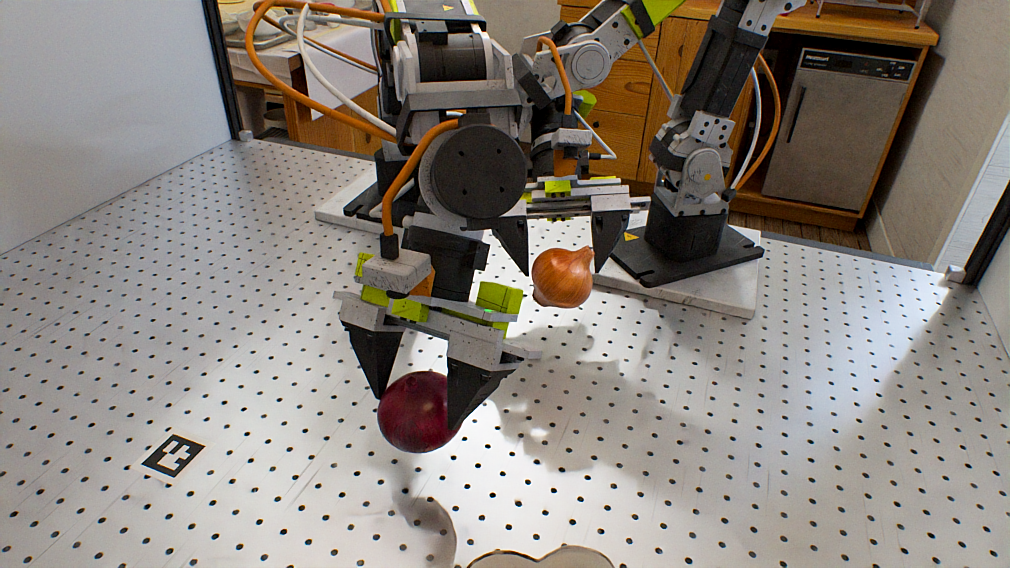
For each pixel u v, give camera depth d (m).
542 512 0.549
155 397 0.644
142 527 0.520
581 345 0.737
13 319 0.742
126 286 0.806
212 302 0.783
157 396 0.646
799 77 2.550
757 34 0.691
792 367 0.716
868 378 0.704
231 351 0.708
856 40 2.417
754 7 0.680
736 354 0.732
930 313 0.813
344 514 0.538
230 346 0.715
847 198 2.744
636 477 0.581
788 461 0.601
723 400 0.668
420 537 0.522
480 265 0.488
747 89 2.629
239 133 1.211
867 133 2.576
